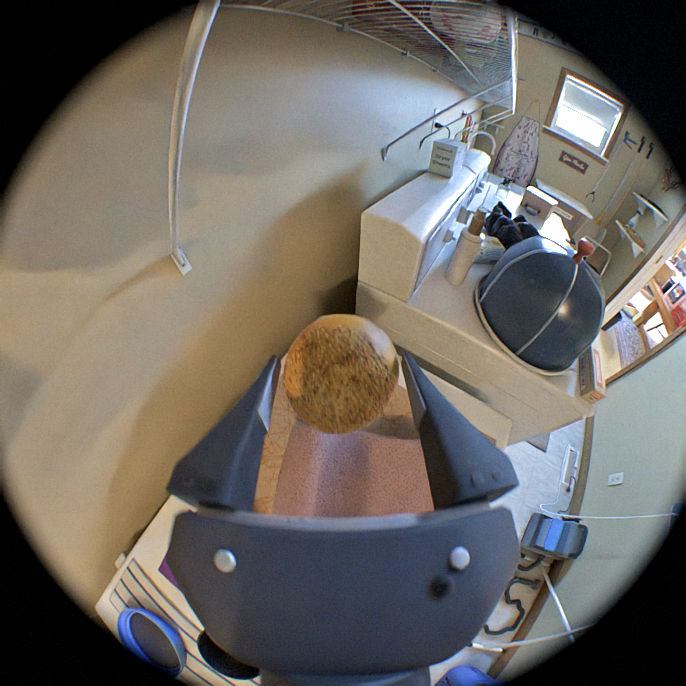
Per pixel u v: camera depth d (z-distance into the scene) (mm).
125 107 93
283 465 355
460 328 477
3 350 79
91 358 197
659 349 630
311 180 402
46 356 134
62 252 121
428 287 543
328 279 682
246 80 173
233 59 136
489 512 52
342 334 127
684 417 342
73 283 146
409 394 121
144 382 293
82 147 84
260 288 453
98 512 233
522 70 765
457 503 64
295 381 127
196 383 407
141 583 210
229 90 168
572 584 456
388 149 535
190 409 418
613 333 1607
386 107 425
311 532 52
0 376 76
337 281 740
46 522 118
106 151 109
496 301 431
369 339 129
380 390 125
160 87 106
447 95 635
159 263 242
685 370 403
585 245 274
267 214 364
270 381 118
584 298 283
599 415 1037
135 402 287
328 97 289
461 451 76
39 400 130
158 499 401
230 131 214
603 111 575
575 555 504
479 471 68
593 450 945
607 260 1319
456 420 89
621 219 1087
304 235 484
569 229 1359
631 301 1696
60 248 117
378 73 320
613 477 666
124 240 184
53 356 144
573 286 291
